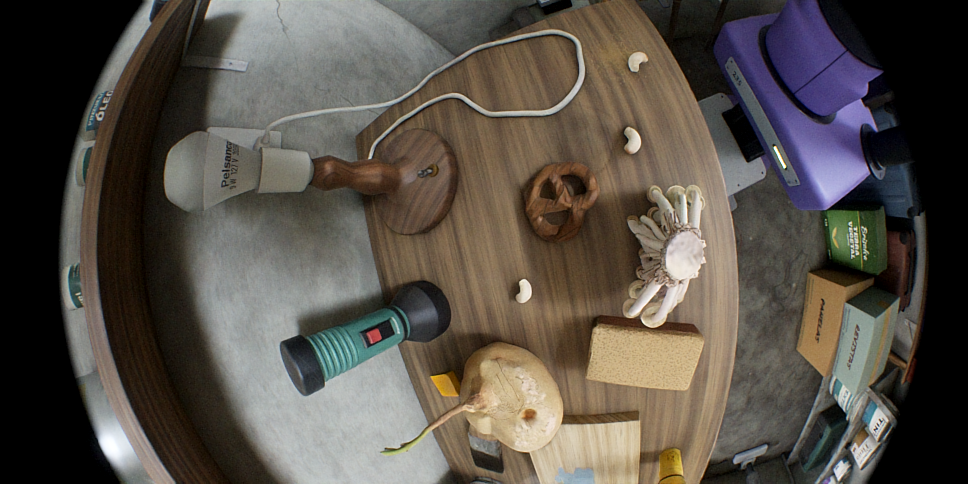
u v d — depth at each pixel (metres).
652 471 0.212
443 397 0.352
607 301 0.224
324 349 0.175
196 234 0.138
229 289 0.173
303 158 0.156
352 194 0.356
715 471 0.752
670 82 0.158
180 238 0.118
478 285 0.288
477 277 0.287
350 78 0.353
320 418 0.233
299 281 0.260
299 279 0.261
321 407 0.240
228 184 0.101
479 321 0.295
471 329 0.303
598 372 0.208
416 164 0.267
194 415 0.088
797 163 0.129
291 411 0.202
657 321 0.151
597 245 0.222
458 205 0.284
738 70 0.151
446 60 0.703
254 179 0.124
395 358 0.375
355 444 0.261
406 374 0.386
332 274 0.307
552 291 0.249
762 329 0.666
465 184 0.275
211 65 0.107
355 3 0.335
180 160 0.059
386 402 0.334
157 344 0.070
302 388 0.146
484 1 0.507
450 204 0.282
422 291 0.291
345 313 0.314
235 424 0.130
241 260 0.191
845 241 0.279
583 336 0.240
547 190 0.235
